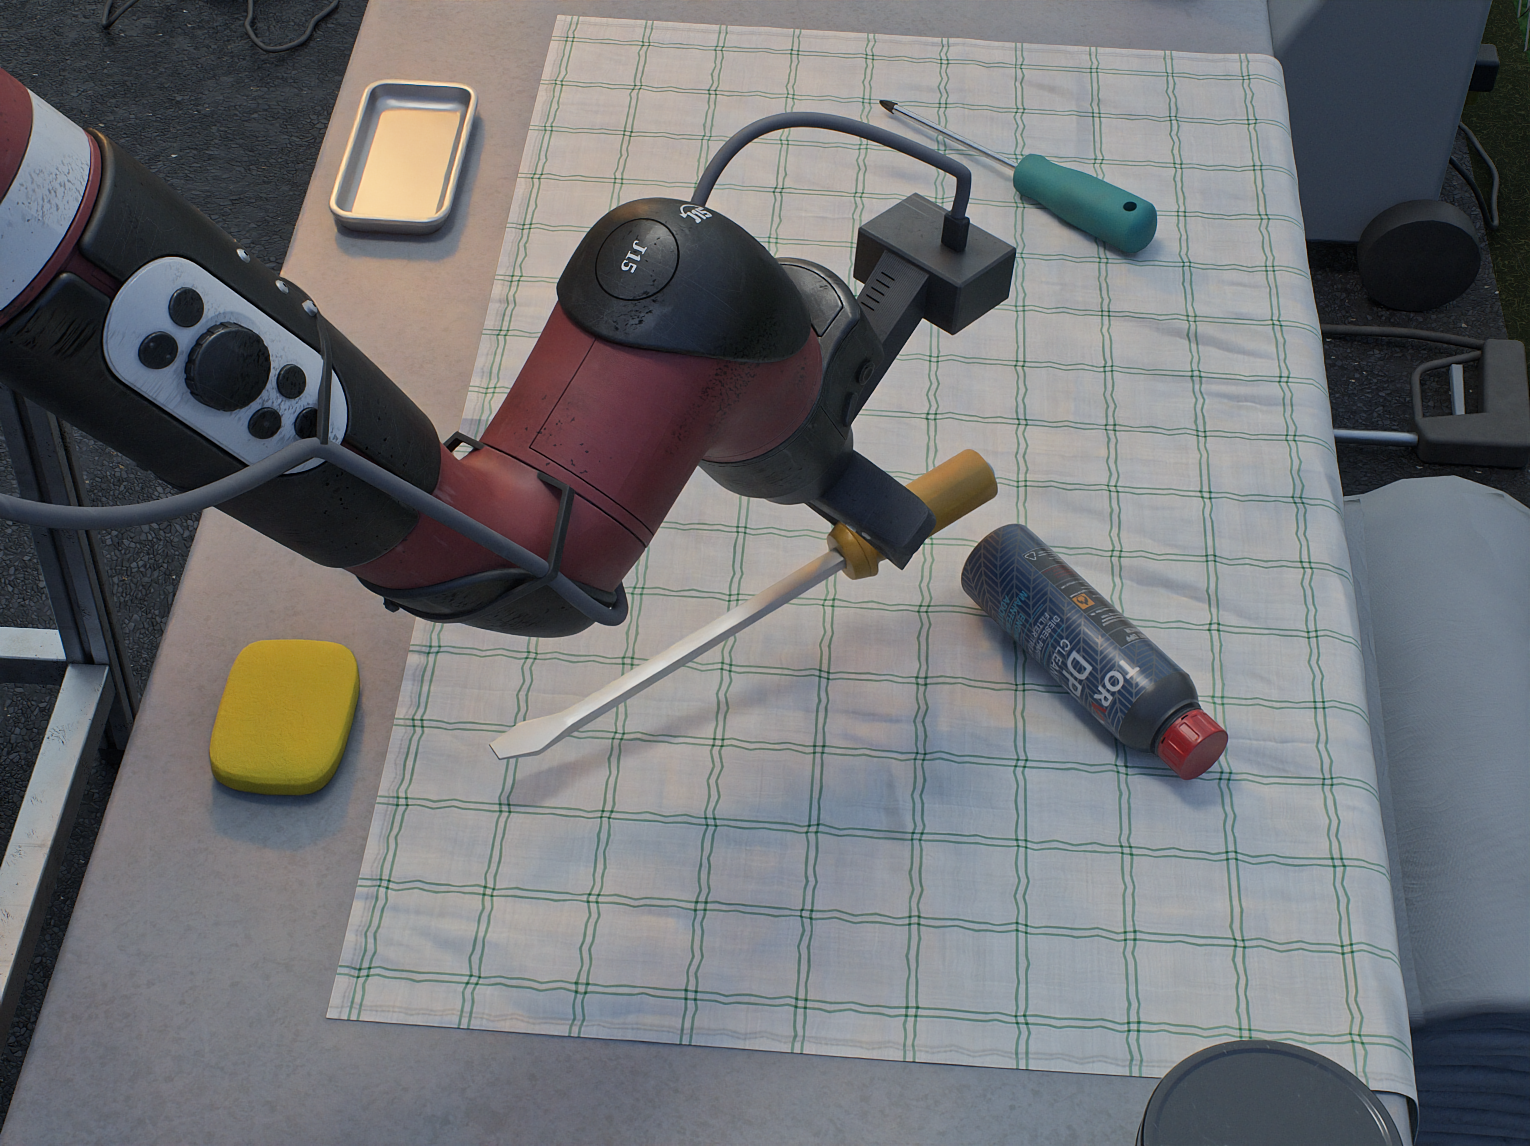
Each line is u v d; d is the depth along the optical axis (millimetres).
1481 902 1917
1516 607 2139
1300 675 1350
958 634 1364
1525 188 2885
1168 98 1722
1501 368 2602
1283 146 1686
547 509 1005
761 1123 1151
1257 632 1373
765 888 1244
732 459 1114
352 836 1262
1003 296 1223
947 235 1199
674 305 1013
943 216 1223
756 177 1650
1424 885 1951
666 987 1201
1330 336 2688
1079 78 1738
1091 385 1513
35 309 834
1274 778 1300
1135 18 1793
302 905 1232
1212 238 1615
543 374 1027
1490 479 2537
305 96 2956
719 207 1627
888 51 1756
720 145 1675
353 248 1591
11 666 2151
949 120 1699
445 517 941
